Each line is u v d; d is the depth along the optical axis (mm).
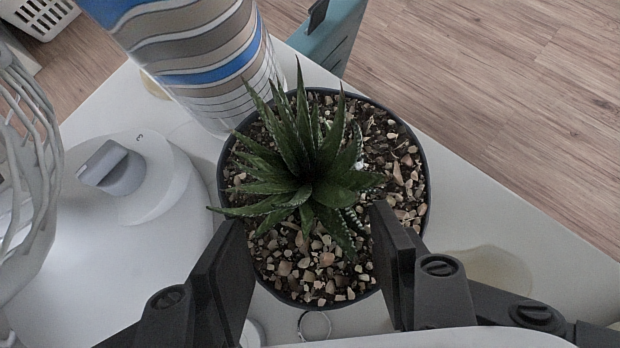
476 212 191
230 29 138
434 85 1032
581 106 933
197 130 243
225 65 150
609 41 981
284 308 193
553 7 1050
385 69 1080
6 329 218
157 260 189
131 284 185
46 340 188
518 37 1036
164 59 136
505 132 947
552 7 1050
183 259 192
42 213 86
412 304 83
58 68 1348
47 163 257
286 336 188
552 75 977
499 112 969
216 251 101
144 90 264
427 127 992
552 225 182
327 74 239
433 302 69
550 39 1016
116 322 183
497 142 942
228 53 146
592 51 980
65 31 1416
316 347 53
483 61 1030
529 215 186
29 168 132
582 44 992
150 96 261
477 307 72
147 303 83
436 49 1072
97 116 264
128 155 185
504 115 964
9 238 70
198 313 85
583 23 1014
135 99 262
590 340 62
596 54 975
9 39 1361
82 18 1423
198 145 238
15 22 1268
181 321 75
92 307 182
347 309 187
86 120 264
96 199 192
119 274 184
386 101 1043
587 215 841
